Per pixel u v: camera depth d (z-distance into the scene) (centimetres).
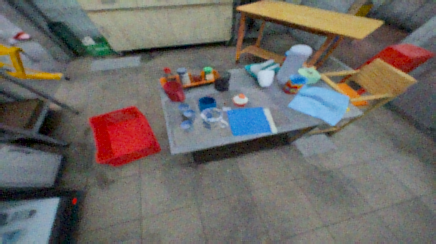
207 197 105.3
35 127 107.9
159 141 132.9
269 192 107.6
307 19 125.5
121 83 182.7
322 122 62.4
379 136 138.0
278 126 60.9
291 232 93.4
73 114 151.5
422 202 104.4
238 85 77.0
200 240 90.6
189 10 184.3
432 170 118.5
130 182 111.1
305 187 109.9
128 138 132.9
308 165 120.3
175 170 116.9
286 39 261.3
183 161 121.5
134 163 120.2
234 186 109.9
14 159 87.9
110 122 137.9
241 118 62.1
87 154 124.7
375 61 84.4
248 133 58.0
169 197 105.1
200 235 92.1
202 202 103.3
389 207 102.3
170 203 102.8
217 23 206.7
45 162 103.9
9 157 86.0
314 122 62.3
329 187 110.0
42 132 137.8
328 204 103.1
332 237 92.0
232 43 250.3
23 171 90.2
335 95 72.4
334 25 117.8
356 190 108.9
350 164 121.1
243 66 207.9
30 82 182.6
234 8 225.1
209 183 111.1
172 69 202.0
